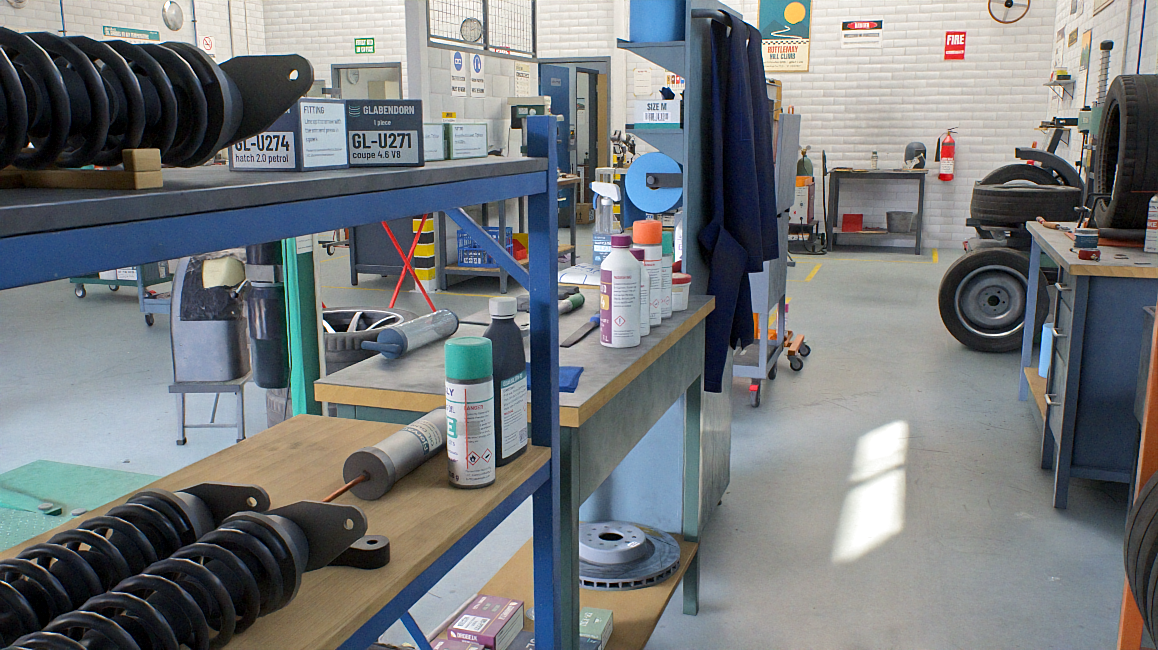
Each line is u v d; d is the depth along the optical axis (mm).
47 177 753
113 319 6984
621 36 11357
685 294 2383
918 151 10370
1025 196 5825
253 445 1520
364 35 12586
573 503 1651
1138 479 2313
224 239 772
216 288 4190
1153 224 3527
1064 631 2640
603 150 14729
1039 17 10034
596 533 2589
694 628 2665
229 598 862
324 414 3631
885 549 3153
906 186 10768
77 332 6547
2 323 6860
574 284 2791
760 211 3022
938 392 4990
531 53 9826
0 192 708
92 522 957
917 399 4865
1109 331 3345
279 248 3494
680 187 2708
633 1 2620
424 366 1848
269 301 3501
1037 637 2610
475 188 1199
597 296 2594
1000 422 4485
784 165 4592
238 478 1378
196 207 737
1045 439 3857
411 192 1050
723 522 3373
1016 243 6102
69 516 3135
